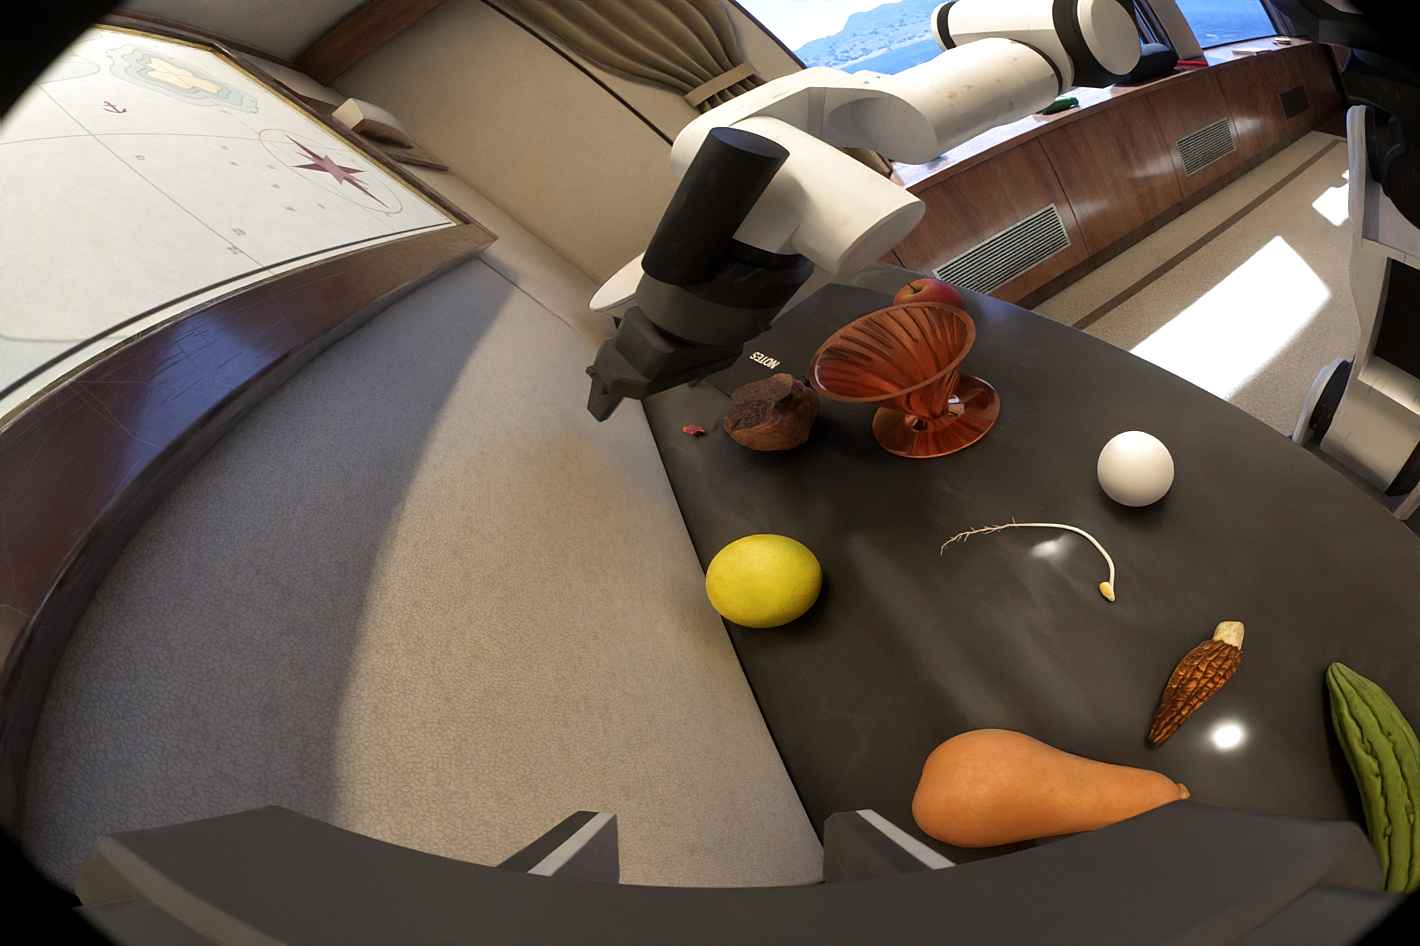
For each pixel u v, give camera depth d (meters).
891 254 1.230
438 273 0.371
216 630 0.084
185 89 0.120
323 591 0.126
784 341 0.540
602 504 0.340
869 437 0.391
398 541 0.170
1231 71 0.694
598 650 0.216
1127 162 1.079
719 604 0.294
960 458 0.328
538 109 0.883
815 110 0.203
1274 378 0.825
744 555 0.293
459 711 0.133
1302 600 0.141
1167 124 0.952
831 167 0.185
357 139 0.390
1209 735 0.135
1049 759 0.148
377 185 0.382
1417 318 0.141
